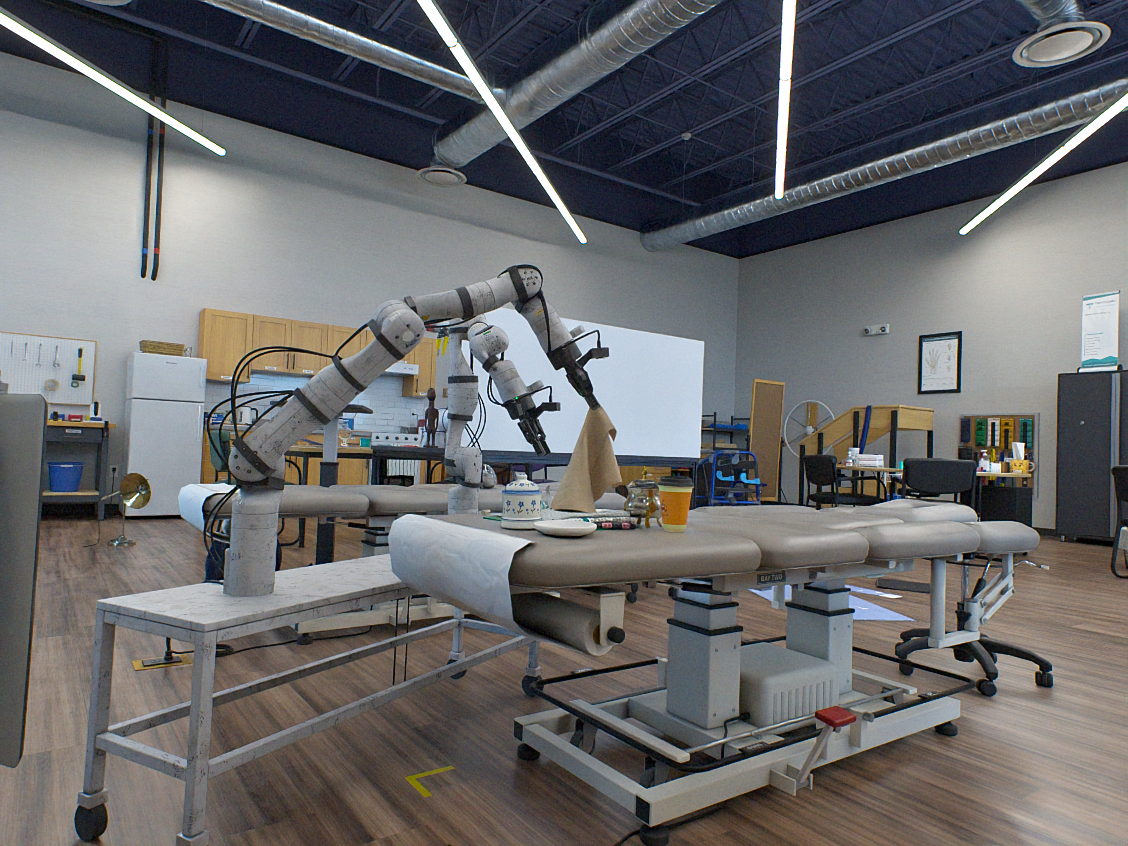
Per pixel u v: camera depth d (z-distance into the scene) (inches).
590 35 227.96
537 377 169.43
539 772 70.35
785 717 74.91
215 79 306.43
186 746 73.71
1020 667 115.01
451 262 369.40
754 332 482.19
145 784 65.59
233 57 310.56
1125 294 319.85
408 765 70.86
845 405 425.23
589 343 178.32
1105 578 215.15
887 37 283.33
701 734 71.44
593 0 306.16
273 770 68.93
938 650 123.03
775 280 470.54
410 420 355.55
